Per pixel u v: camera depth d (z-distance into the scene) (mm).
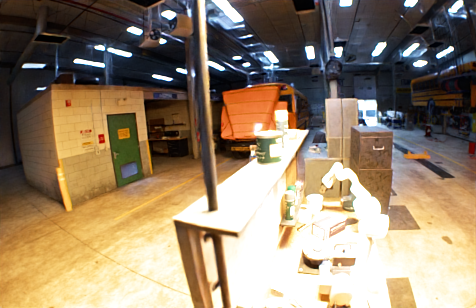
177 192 5207
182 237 427
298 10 6352
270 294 1014
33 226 3053
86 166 4784
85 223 3478
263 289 1059
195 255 434
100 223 3525
